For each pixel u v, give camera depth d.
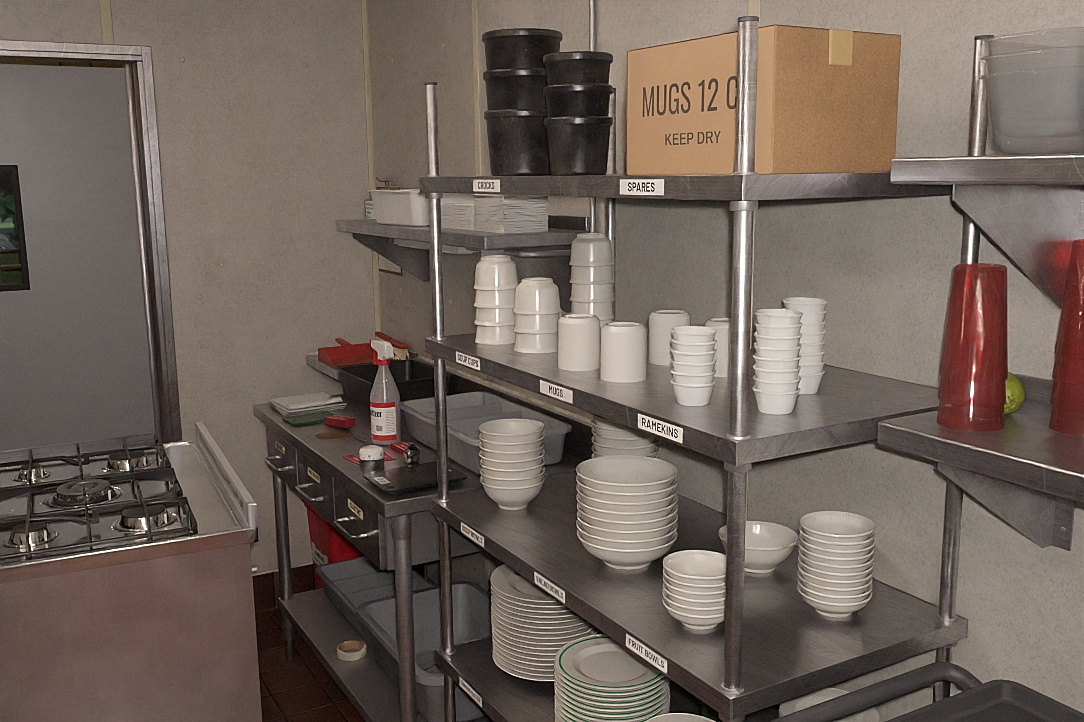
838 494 1.908
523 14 2.748
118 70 3.401
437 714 2.619
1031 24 1.477
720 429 1.419
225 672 2.367
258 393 3.763
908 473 1.758
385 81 3.651
